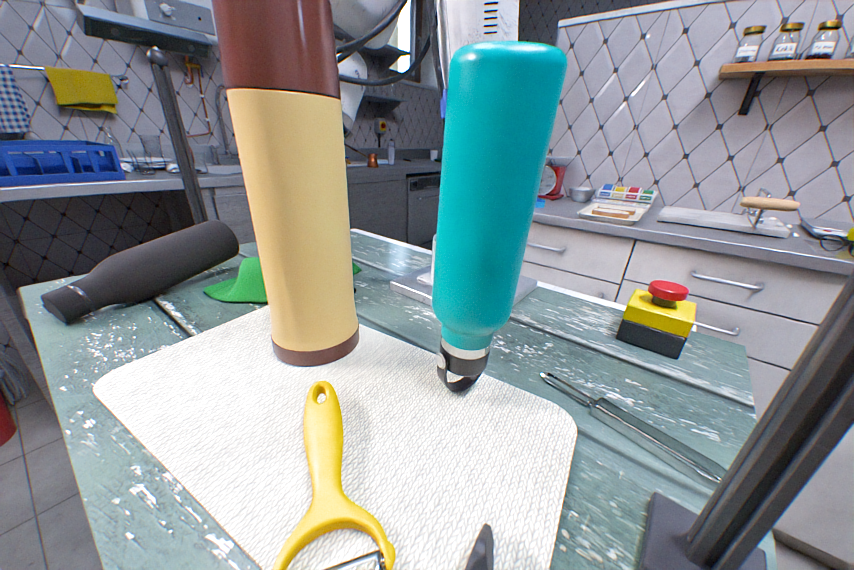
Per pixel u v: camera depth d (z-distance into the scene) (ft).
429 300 1.668
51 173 3.771
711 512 0.624
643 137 3.957
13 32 4.177
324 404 0.916
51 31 4.428
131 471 0.828
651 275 3.139
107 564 0.652
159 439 0.897
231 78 0.843
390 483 0.801
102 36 1.561
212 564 0.659
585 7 9.423
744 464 0.562
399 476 0.818
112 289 1.467
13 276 4.804
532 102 0.617
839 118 3.033
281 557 0.629
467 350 0.948
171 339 1.338
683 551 0.675
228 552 0.677
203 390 1.066
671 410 1.082
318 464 0.776
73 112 4.800
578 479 0.847
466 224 0.740
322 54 0.865
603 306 1.750
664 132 3.828
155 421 0.951
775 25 3.104
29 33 4.286
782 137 3.293
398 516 0.734
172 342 1.320
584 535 0.730
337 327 1.178
